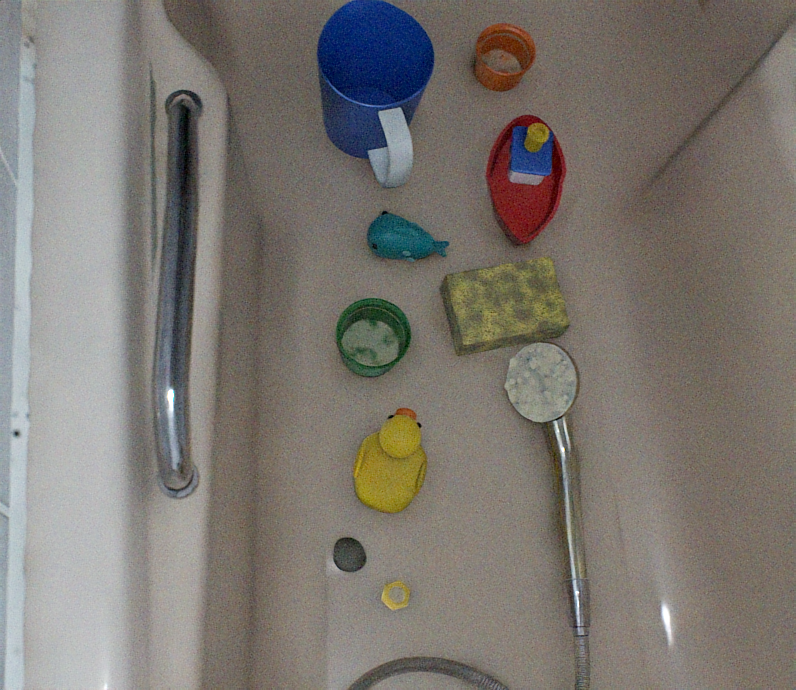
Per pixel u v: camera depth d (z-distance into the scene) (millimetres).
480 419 1062
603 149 1162
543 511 1039
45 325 661
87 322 664
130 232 704
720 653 980
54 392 649
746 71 937
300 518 1013
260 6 1170
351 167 1133
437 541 1021
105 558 621
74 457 637
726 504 959
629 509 1046
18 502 622
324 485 1028
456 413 1061
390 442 984
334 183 1125
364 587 1002
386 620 995
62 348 658
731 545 957
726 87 981
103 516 628
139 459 671
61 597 612
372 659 983
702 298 969
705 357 973
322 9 1187
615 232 1112
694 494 1009
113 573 620
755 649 932
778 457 874
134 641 623
